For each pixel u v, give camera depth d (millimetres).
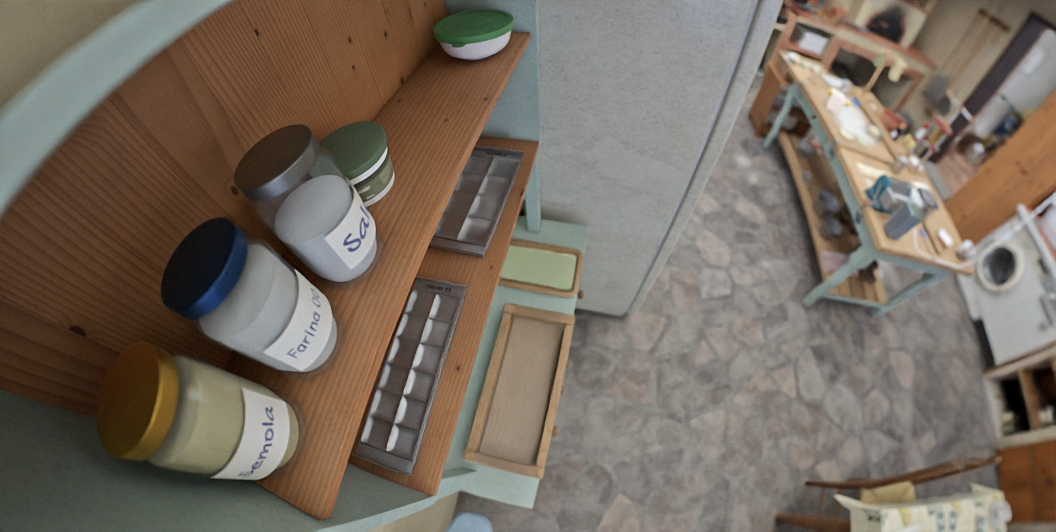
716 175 2490
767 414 1553
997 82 1518
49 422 98
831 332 1748
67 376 128
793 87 2114
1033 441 781
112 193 159
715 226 2230
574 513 1403
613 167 1019
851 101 1776
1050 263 909
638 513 1375
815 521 980
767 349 1747
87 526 62
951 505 584
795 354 1708
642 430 1596
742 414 1573
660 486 1435
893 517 638
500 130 876
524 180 807
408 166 420
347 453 257
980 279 1528
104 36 53
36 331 107
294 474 234
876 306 1652
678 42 642
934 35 2133
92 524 66
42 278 112
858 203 1412
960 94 1940
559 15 662
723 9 546
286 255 359
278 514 191
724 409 1603
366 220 309
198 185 237
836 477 1294
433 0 554
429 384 564
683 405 1640
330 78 376
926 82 2401
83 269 143
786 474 1363
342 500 292
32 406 95
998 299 1351
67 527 54
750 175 2484
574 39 705
